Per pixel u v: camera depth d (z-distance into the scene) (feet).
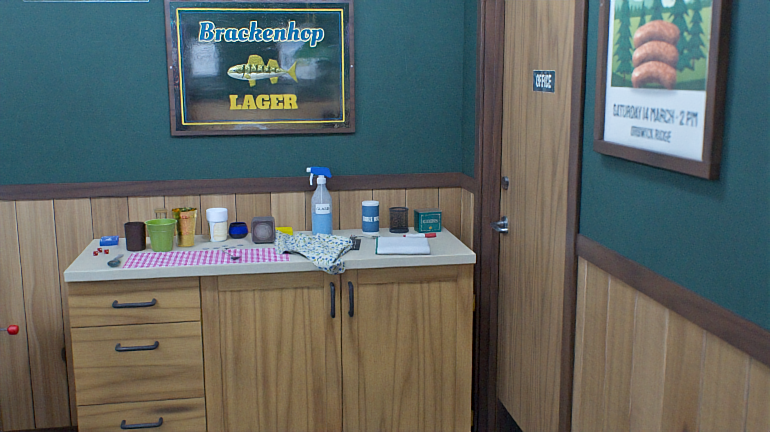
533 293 9.019
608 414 6.619
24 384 10.664
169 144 10.392
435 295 9.632
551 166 8.338
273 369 9.483
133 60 10.134
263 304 9.320
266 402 9.544
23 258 10.366
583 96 6.860
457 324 9.727
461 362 9.823
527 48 8.943
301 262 9.185
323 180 10.439
